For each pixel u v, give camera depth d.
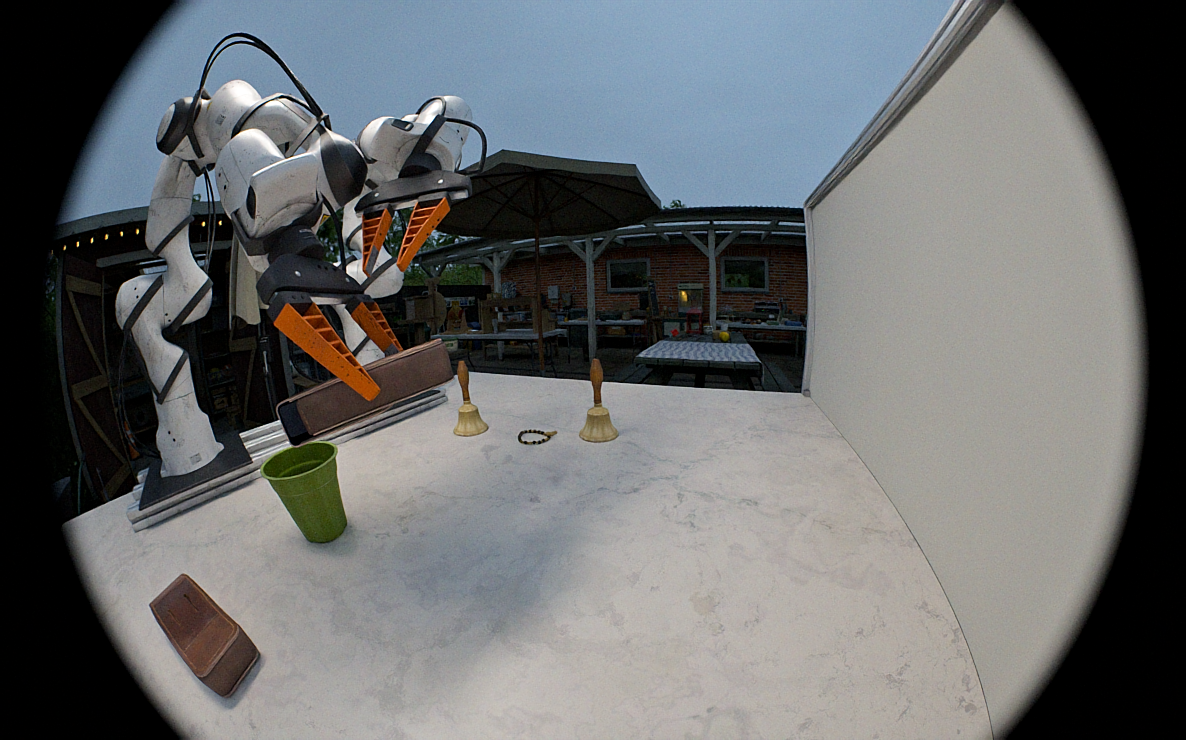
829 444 0.512
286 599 0.167
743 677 0.147
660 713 0.130
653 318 4.991
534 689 0.154
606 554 0.317
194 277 0.255
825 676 0.120
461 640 0.193
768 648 0.168
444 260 6.257
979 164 0.099
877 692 0.080
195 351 2.083
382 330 0.280
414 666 0.154
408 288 6.280
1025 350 0.089
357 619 0.183
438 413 0.789
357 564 0.255
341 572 0.236
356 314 0.269
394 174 0.387
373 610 0.201
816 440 0.538
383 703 0.109
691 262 6.665
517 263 8.404
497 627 0.214
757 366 1.566
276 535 0.251
